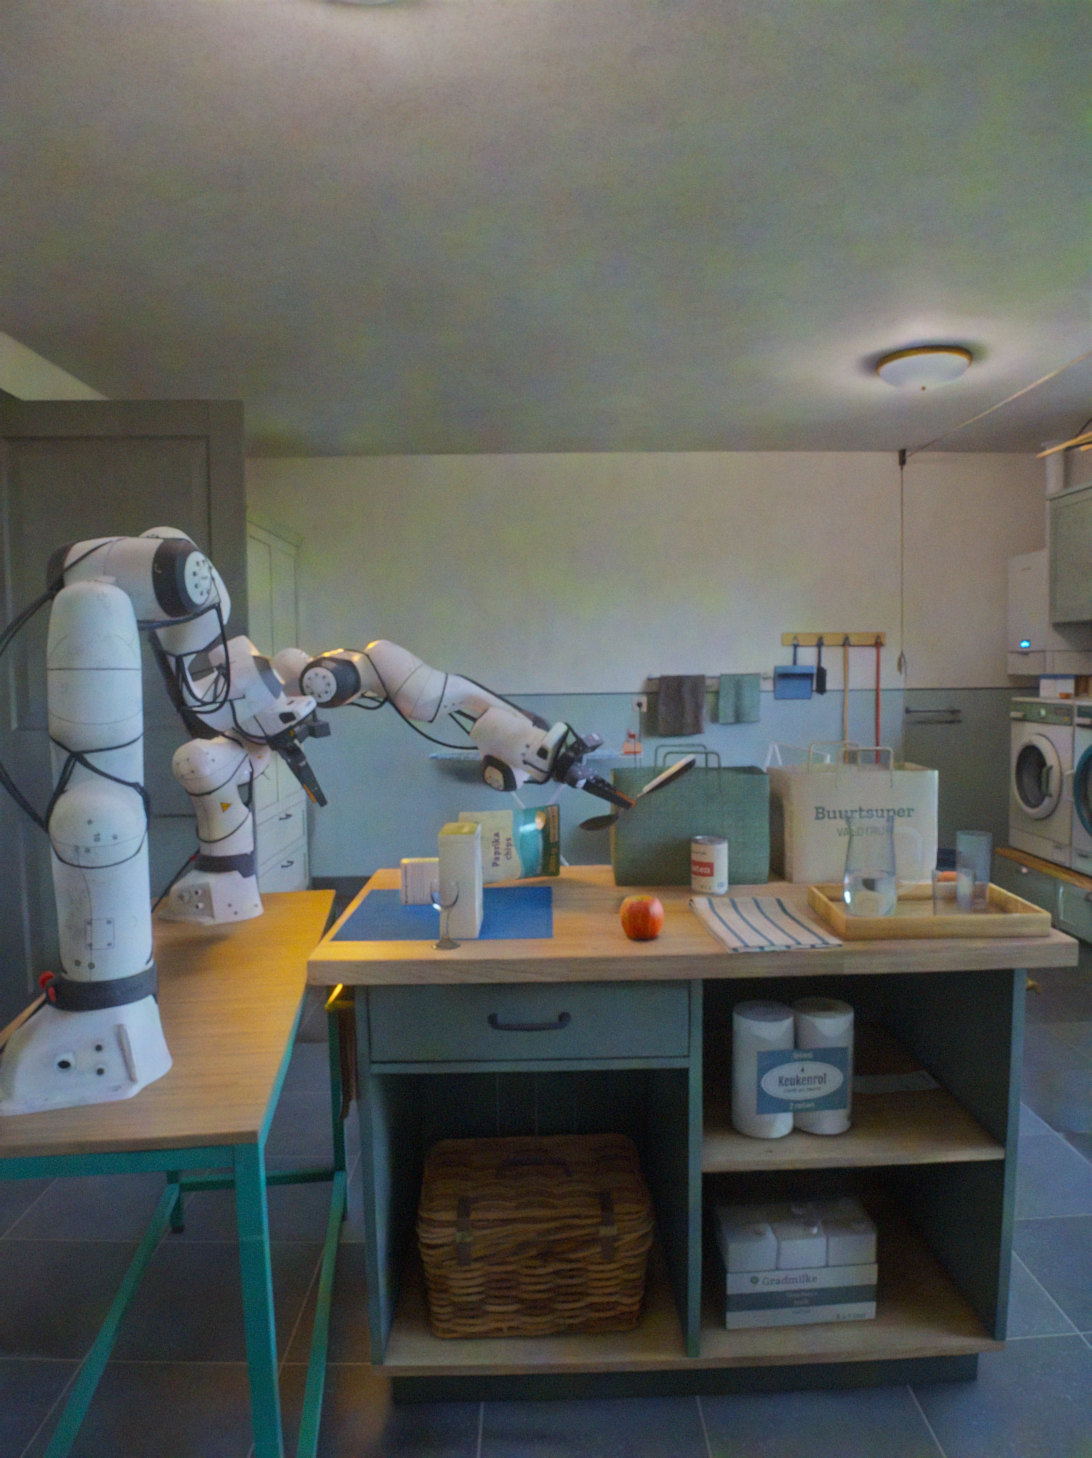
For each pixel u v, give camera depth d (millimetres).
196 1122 1043
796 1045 1684
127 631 1131
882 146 2205
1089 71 1885
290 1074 3067
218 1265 2044
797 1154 1593
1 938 3193
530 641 5507
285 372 3876
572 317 3330
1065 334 3484
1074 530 4763
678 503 5467
